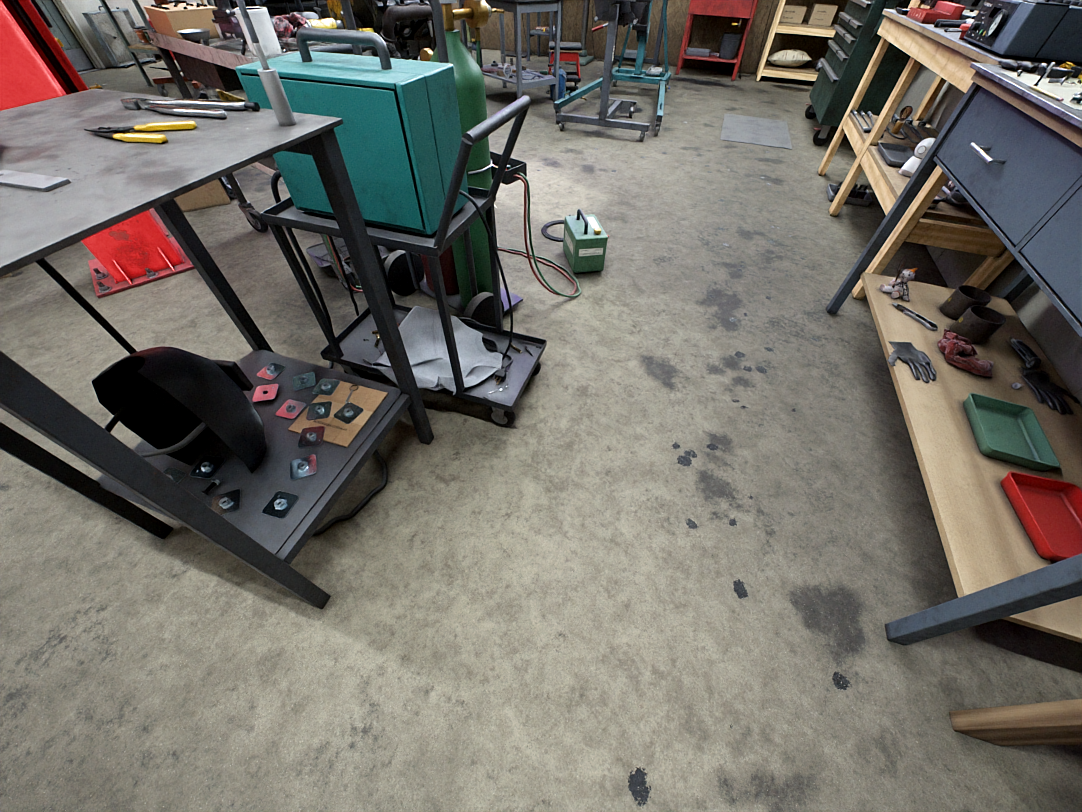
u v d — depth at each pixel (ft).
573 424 4.600
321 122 2.135
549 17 18.387
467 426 4.549
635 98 14.234
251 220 7.151
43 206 1.447
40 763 2.620
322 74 2.534
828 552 3.688
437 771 2.662
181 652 3.064
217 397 2.674
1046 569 2.221
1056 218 2.763
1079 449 3.613
